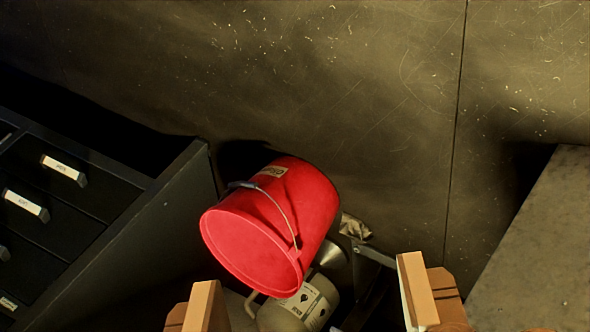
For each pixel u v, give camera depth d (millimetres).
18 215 2042
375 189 1875
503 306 1213
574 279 1205
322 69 1697
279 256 2053
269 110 1908
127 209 2021
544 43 1330
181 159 2125
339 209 2020
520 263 1267
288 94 1823
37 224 2016
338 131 1808
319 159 1924
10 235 1999
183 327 201
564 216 1312
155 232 2107
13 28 2377
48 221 2019
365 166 1838
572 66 1328
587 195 1330
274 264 2042
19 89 2640
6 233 2004
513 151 1536
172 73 2043
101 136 2523
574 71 1333
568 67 1334
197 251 2332
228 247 2036
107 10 2021
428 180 1741
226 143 2120
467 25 1397
